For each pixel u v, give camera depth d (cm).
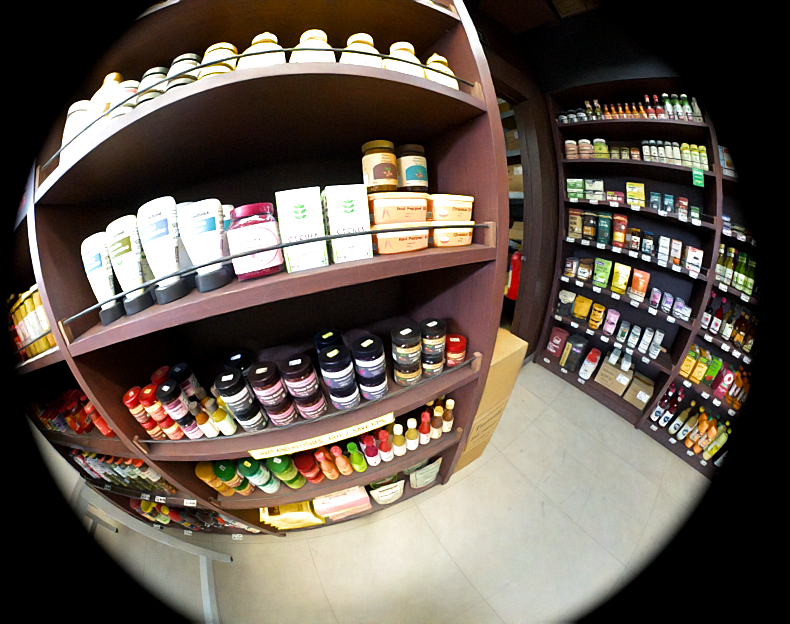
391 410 38.8
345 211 27.1
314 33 12.9
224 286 24.0
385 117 30.3
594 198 81.8
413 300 73.1
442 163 41.7
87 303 12.7
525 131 87.8
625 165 50.9
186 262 26.1
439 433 58.5
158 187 27.0
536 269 119.2
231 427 30.4
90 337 9.8
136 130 7.5
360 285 70.2
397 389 44.4
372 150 34.7
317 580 30.4
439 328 41.8
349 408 35.1
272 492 40.5
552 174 98.8
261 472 38.3
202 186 39.3
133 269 16.5
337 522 57.3
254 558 33.1
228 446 27.8
